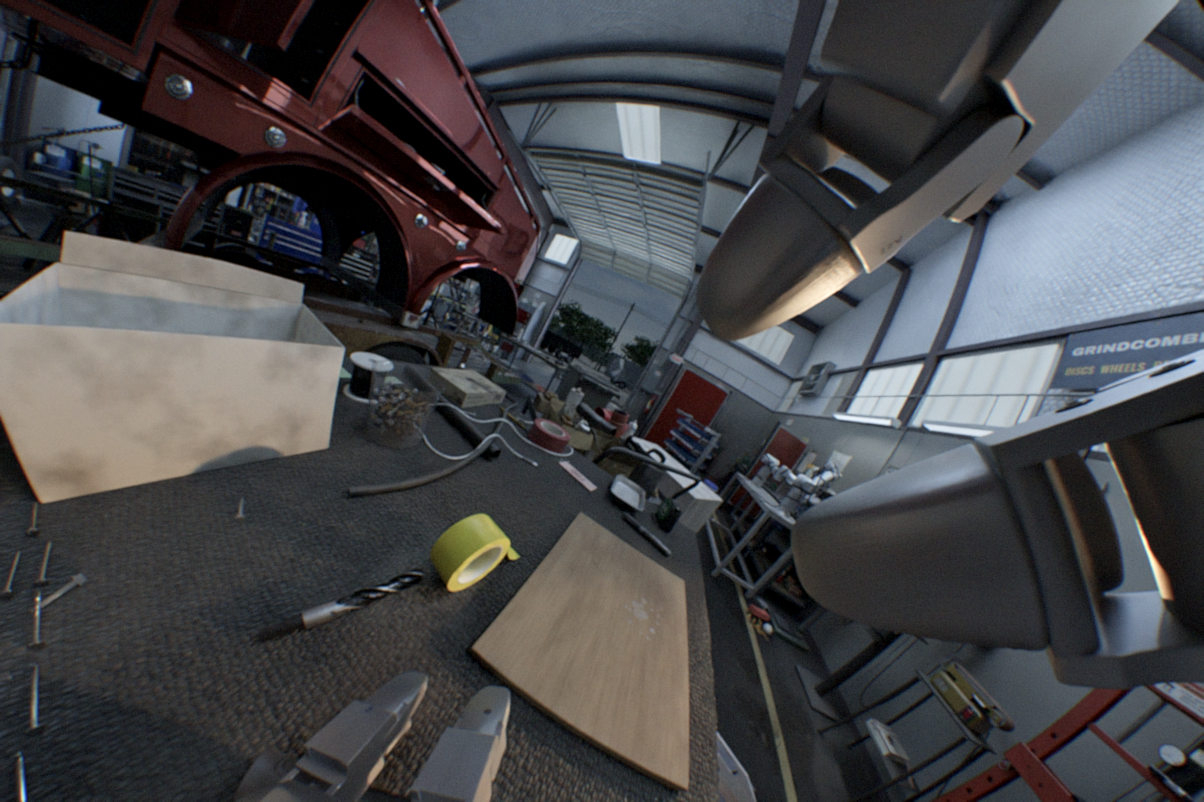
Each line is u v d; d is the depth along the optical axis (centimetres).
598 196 463.1
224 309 22.0
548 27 202.2
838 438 294.7
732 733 78.7
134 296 11.8
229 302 22.2
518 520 41.4
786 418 497.0
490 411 78.1
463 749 6.9
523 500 47.1
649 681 22.7
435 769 5.8
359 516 26.0
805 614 190.5
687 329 674.3
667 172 316.9
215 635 8.9
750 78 181.9
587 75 280.4
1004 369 93.3
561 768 13.1
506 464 55.6
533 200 674.1
